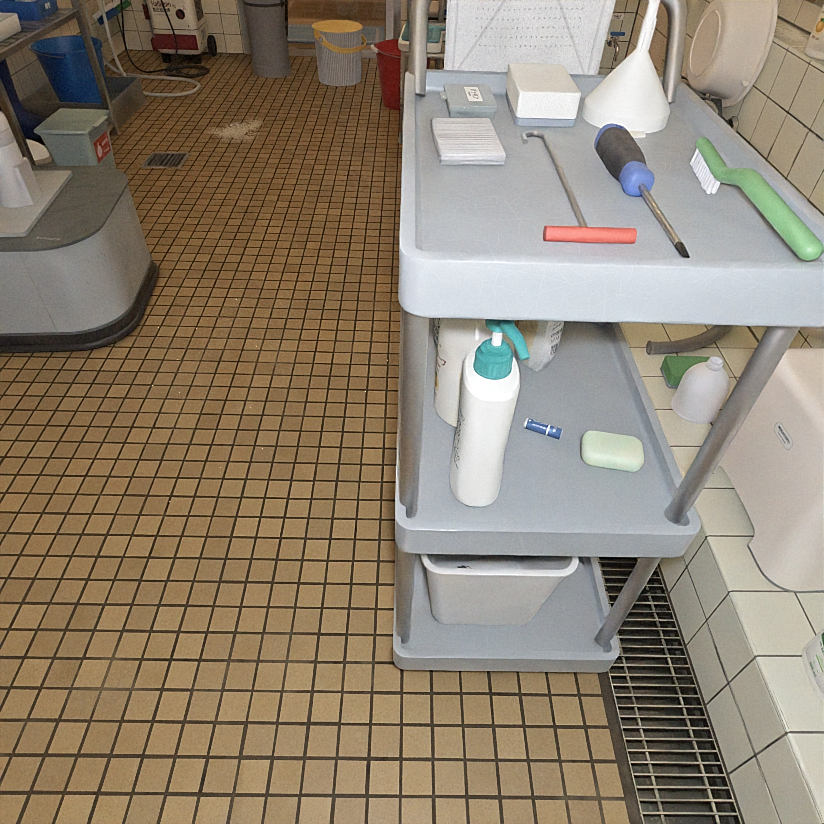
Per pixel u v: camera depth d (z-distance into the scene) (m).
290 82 3.218
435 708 0.966
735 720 0.893
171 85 3.125
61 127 1.978
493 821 0.859
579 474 0.734
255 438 1.374
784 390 0.900
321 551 1.166
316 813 0.859
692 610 1.030
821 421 0.832
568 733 0.945
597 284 0.428
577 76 0.729
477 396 0.578
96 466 1.300
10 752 0.903
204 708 0.955
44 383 1.482
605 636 0.896
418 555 1.022
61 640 1.028
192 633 1.043
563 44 0.723
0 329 1.508
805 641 0.860
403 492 0.650
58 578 1.110
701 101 0.675
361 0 4.729
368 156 2.544
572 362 0.888
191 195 2.234
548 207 0.524
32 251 1.366
